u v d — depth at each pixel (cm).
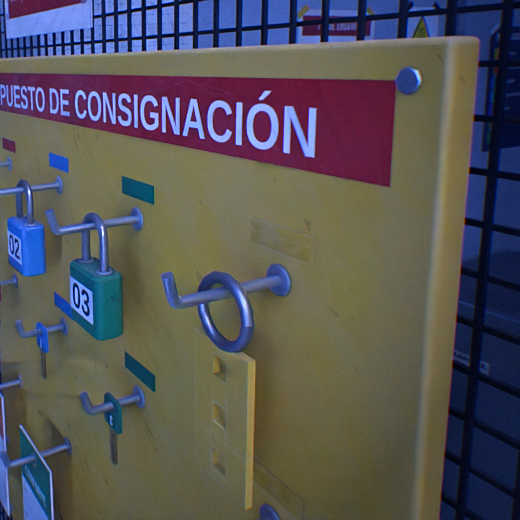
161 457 40.7
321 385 26.9
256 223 29.7
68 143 49.4
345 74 24.1
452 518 175.3
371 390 24.5
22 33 63.0
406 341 22.8
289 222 27.7
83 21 49.9
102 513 50.8
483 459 165.2
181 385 37.5
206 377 28.9
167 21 147.2
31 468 56.0
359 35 26.4
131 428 44.3
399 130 22.2
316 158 25.8
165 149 36.5
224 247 32.2
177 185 35.7
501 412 159.5
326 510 27.4
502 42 21.2
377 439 24.5
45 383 60.5
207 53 31.9
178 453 38.7
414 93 21.5
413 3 182.4
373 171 23.3
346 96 24.1
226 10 154.1
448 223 21.4
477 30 196.8
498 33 201.3
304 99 26.1
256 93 28.8
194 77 33.1
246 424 26.5
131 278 42.0
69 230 38.0
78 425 53.7
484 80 202.1
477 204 210.6
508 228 21.8
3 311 71.5
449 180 21.0
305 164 26.4
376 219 23.5
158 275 38.7
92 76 44.2
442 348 22.3
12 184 63.6
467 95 20.8
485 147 207.5
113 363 45.9
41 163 55.4
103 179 44.3
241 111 29.9
